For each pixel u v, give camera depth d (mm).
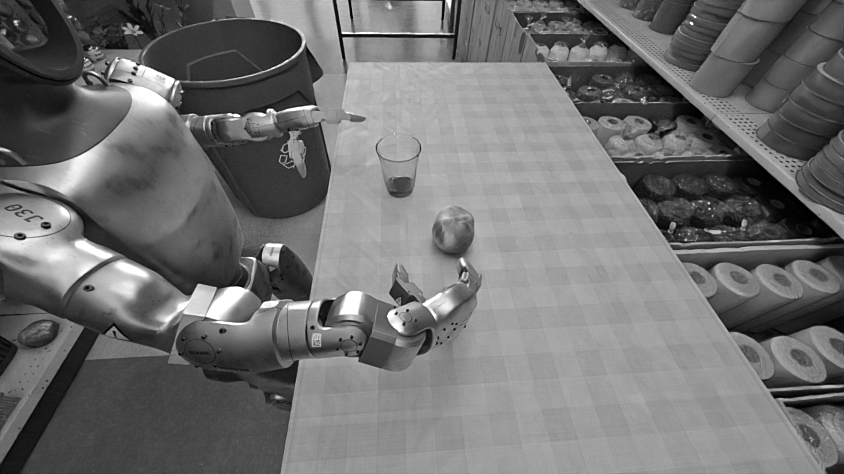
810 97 743
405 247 629
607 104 1103
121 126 347
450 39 3294
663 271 613
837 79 701
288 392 768
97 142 323
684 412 461
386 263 605
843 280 715
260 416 1142
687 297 579
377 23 3506
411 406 455
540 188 748
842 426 539
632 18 1423
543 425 446
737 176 945
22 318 1184
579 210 707
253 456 1069
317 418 442
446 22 3588
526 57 1498
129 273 289
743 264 787
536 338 523
